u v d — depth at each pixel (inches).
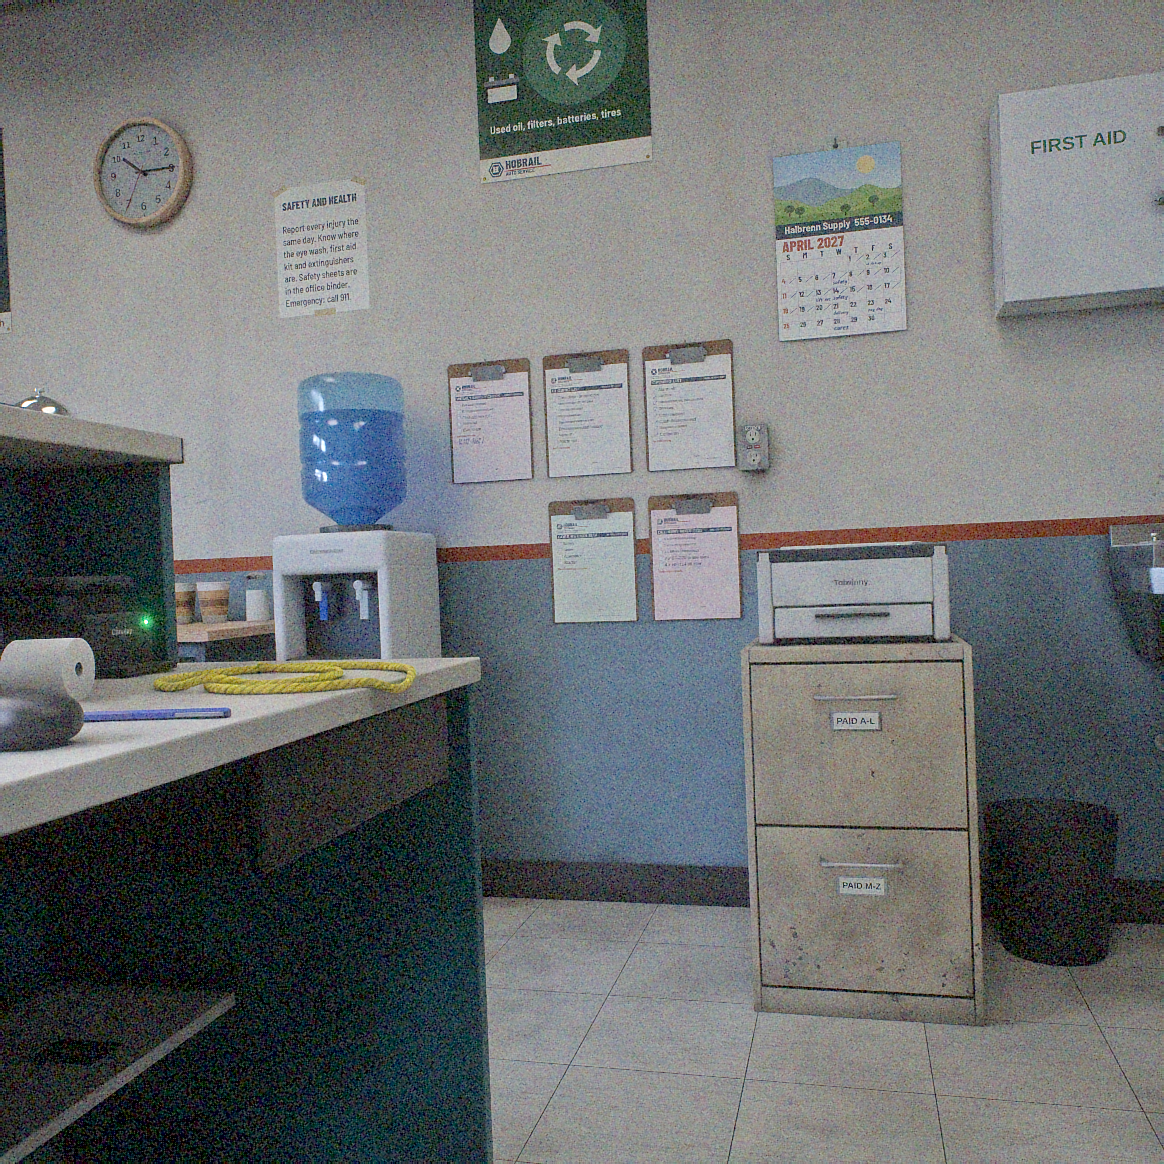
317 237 114.15
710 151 103.49
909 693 76.51
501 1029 78.66
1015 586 97.54
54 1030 51.66
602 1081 70.07
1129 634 95.09
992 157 95.59
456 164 110.05
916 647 76.39
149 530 56.26
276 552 101.13
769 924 79.43
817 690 78.13
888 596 79.66
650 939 96.43
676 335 104.77
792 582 81.40
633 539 106.20
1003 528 97.67
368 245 112.74
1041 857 85.81
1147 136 88.59
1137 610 89.19
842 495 101.19
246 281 116.46
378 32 111.85
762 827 79.40
